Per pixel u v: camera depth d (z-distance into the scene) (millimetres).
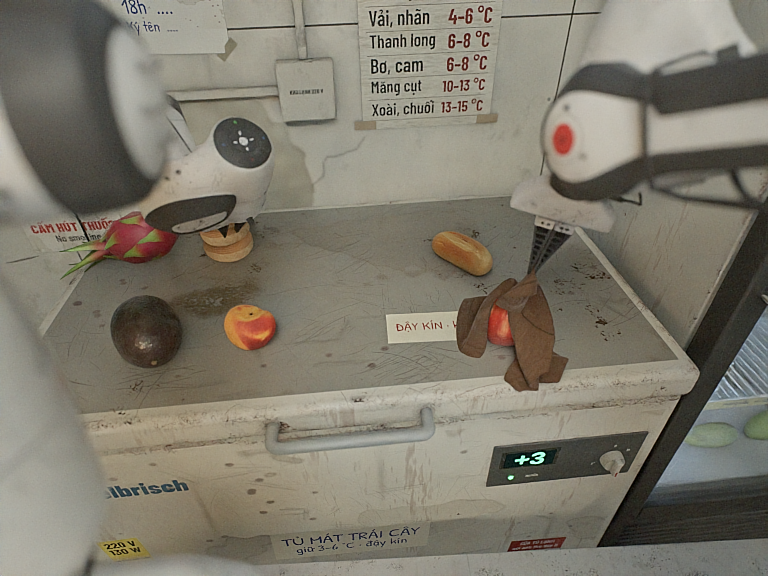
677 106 279
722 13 354
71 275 1298
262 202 700
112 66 204
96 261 941
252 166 575
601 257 938
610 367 714
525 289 641
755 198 277
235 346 768
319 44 1011
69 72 189
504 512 916
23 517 203
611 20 394
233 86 1045
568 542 1028
